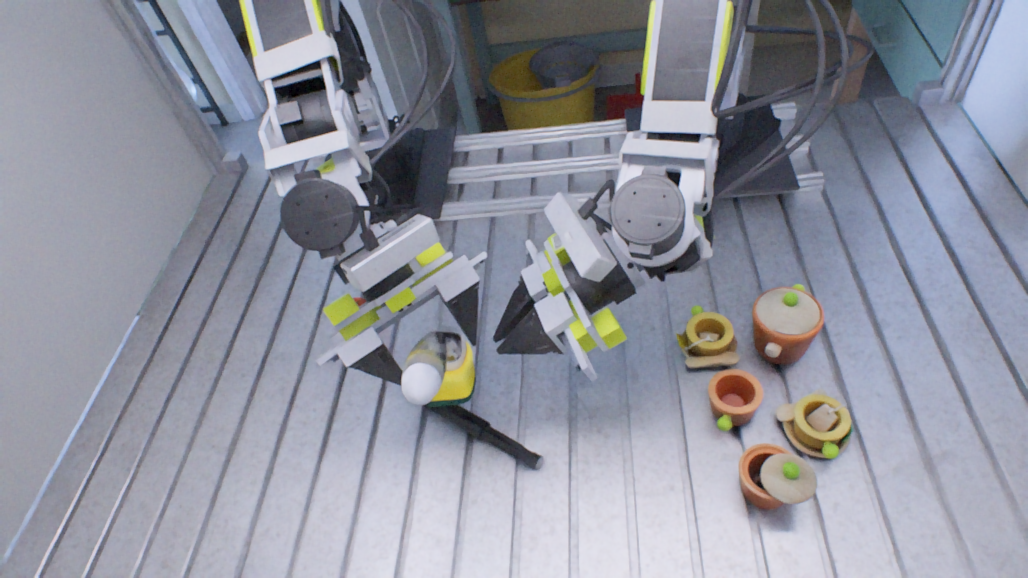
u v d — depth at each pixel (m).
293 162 0.566
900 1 1.389
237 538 0.709
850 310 0.775
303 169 1.154
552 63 2.267
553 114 2.193
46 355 0.811
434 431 0.757
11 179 0.778
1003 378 0.689
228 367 0.872
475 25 2.331
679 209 0.519
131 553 0.718
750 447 0.638
